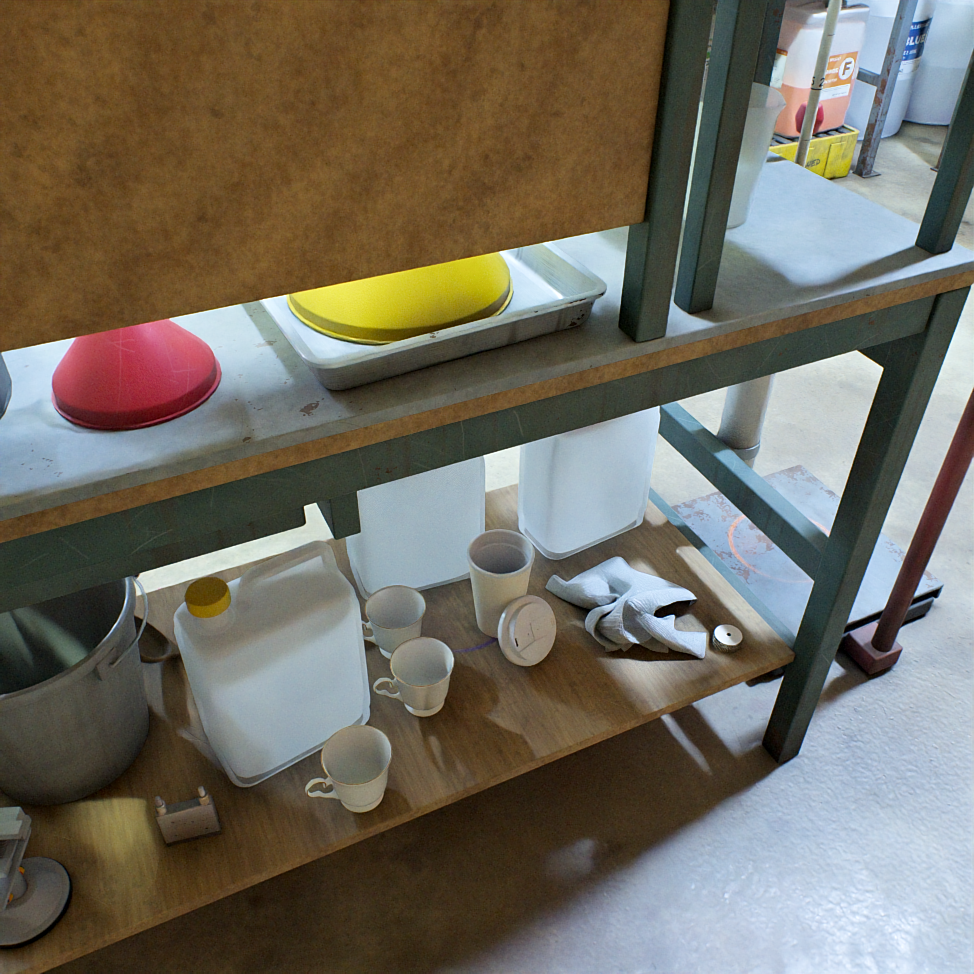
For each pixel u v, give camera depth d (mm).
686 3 597
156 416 662
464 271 755
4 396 681
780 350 842
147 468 625
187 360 679
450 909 1205
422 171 594
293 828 1055
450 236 630
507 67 578
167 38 489
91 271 541
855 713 1448
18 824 936
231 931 1182
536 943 1171
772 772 1365
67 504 614
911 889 1228
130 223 535
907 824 1301
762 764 1376
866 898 1218
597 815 1310
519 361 732
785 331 822
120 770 1100
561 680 1221
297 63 524
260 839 1044
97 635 1169
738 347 815
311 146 554
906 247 897
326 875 1240
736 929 1186
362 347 742
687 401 2121
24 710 939
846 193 1002
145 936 1176
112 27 475
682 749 1395
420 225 616
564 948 1167
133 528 653
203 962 1152
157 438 651
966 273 886
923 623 1595
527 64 583
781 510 1224
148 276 557
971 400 1191
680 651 1246
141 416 658
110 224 531
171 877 1009
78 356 660
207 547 761
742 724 1431
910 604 1418
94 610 1146
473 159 605
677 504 1739
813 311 823
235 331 767
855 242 906
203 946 1167
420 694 1132
